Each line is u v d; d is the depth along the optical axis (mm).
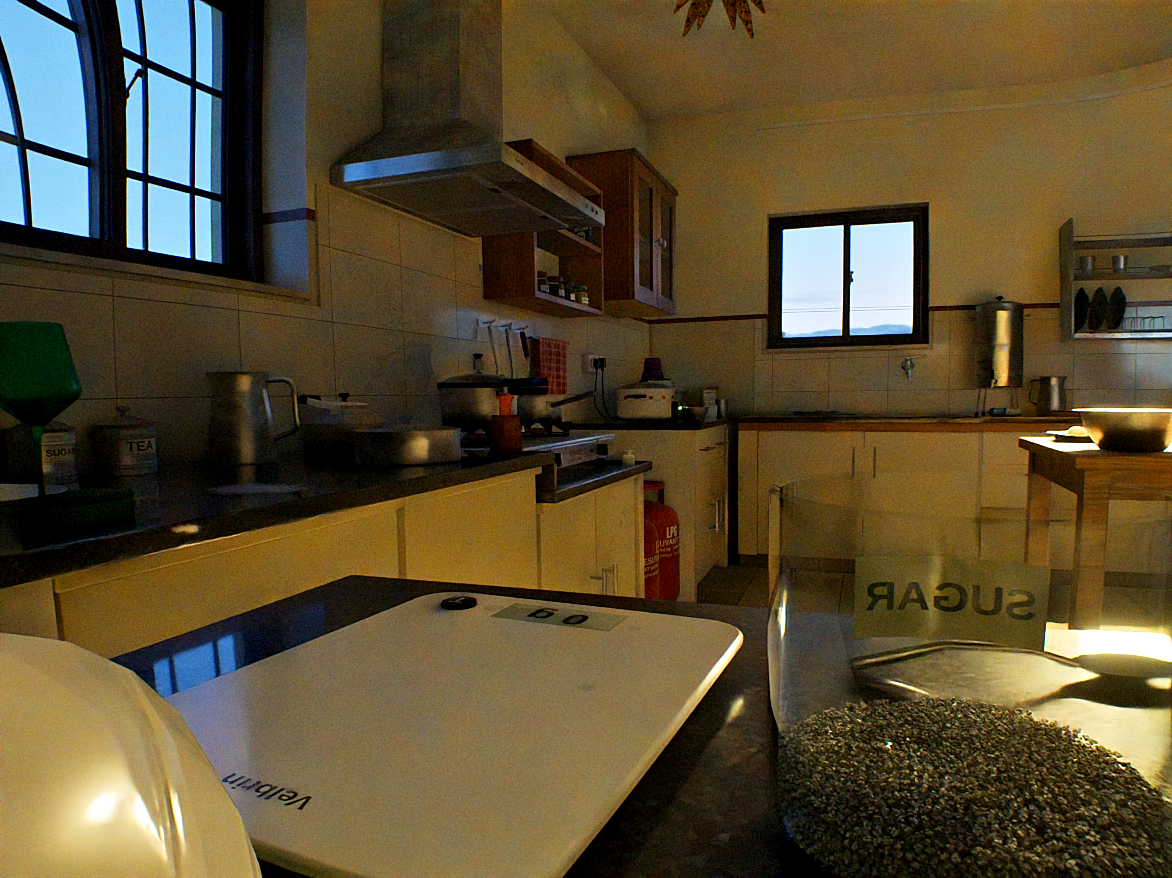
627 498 2302
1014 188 3814
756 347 4328
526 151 2478
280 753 222
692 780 237
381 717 248
